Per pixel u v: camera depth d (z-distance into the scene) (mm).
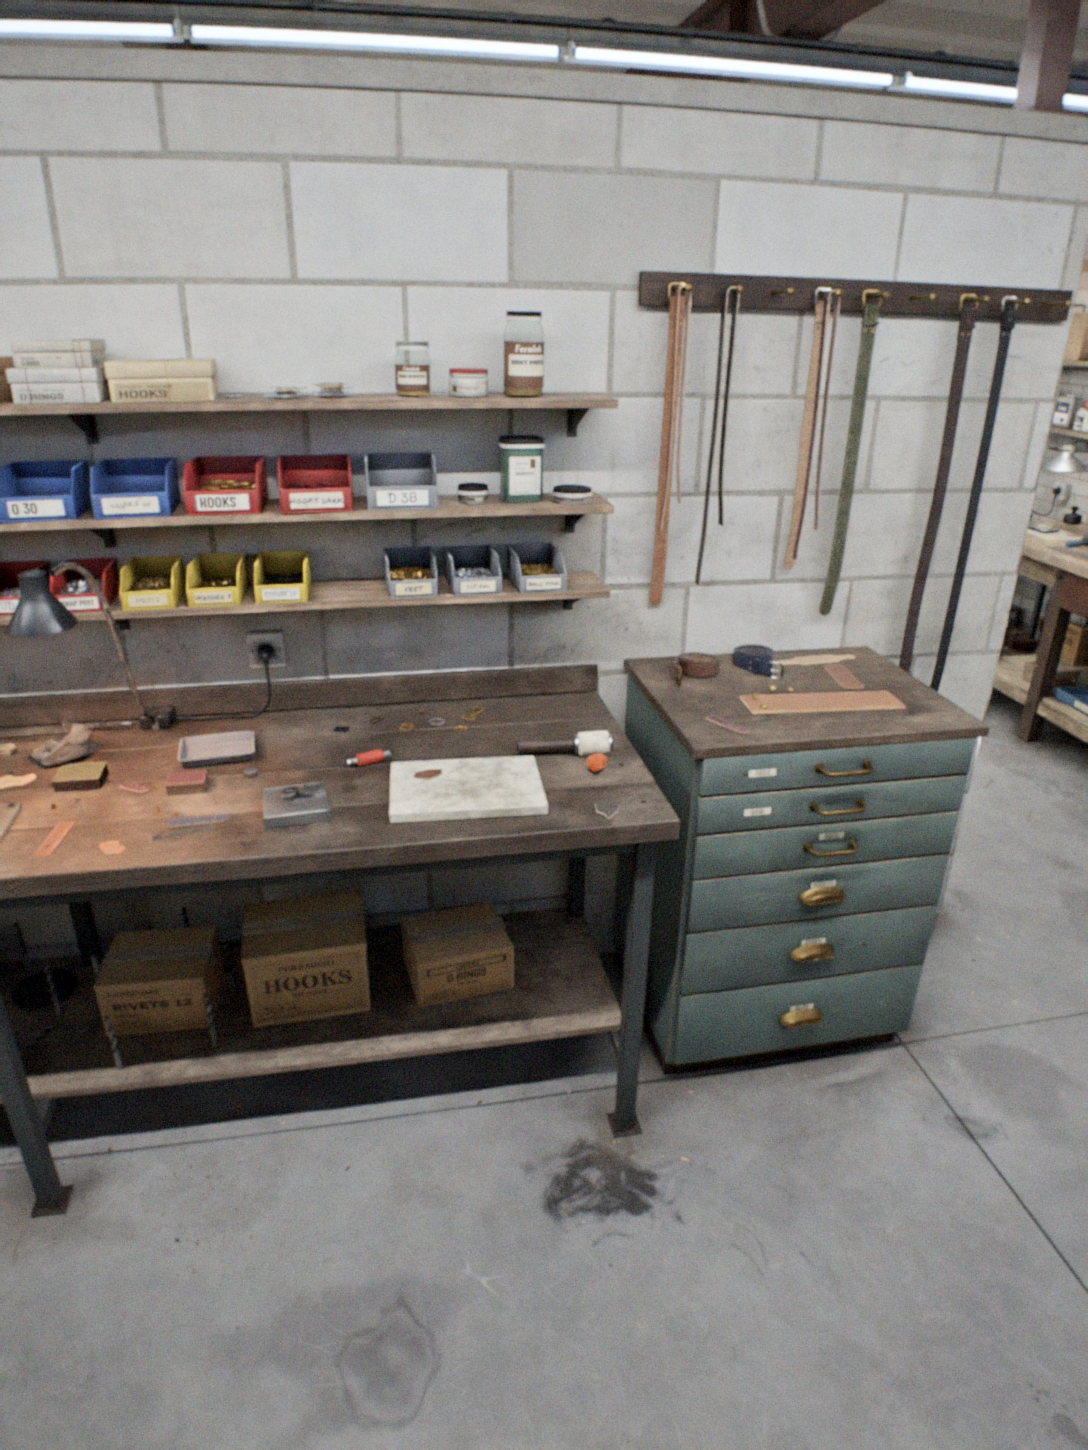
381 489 1865
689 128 1856
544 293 1935
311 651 2156
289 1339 1650
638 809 1766
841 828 1995
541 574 2057
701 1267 1798
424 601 1980
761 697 2073
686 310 1938
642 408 2074
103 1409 1524
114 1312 1684
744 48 3053
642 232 1921
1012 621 5037
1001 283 2112
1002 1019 2462
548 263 1912
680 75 4180
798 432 2167
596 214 1890
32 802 1750
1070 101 3337
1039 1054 2340
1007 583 2452
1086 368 4450
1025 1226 1880
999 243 2073
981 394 2216
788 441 2171
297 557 2046
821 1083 2249
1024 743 4115
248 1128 2095
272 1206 1908
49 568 1946
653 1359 1630
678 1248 1836
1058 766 3903
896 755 1943
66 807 1735
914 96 5070
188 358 1854
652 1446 1495
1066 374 4584
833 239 2001
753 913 2045
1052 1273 1781
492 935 2222
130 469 1904
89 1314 1678
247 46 4354
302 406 1772
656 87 1802
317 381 1919
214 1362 1607
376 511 1882
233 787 1821
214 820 1695
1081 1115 2153
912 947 2188
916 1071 2287
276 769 1896
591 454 2094
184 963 2071
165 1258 1790
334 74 1690
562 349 1989
